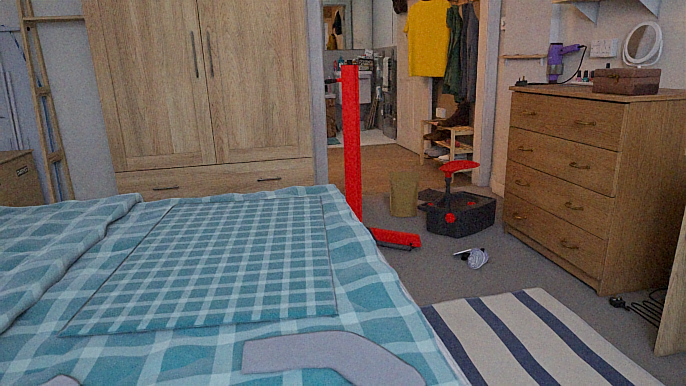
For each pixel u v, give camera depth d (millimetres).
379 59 6297
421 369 637
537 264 2180
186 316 786
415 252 2370
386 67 5606
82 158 2862
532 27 2713
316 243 1087
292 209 1345
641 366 1439
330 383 622
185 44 2240
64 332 749
